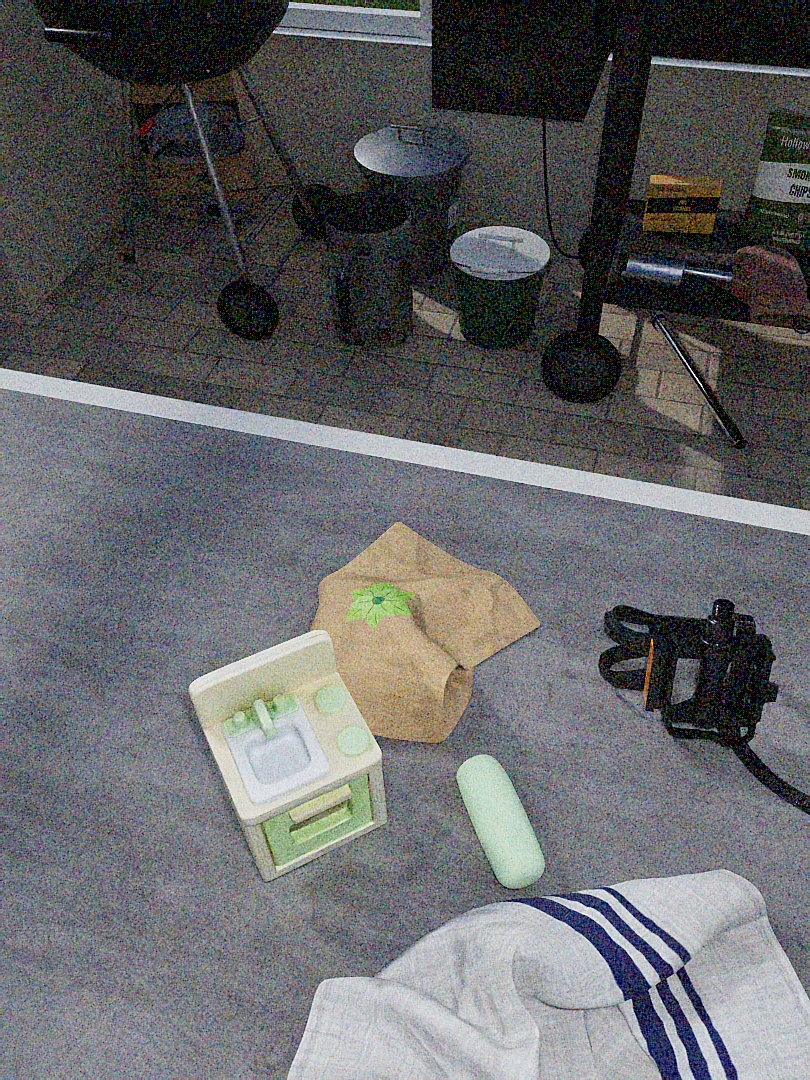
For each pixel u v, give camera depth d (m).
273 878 0.546
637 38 1.482
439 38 1.620
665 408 1.969
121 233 2.540
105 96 2.398
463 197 2.486
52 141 2.231
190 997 0.505
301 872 0.551
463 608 0.659
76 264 2.417
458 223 2.526
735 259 1.883
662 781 0.585
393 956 0.517
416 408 1.992
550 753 0.600
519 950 0.461
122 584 0.709
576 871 0.547
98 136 2.402
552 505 0.754
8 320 2.266
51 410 0.856
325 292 2.311
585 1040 0.465
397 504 0.760
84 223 2.416
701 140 2.202
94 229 2.463
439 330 2.186
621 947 0.489
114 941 0.527
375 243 1.933
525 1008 0.442
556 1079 0.463
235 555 0.726
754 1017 0.489
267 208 2.613
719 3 1.419
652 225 1.999
